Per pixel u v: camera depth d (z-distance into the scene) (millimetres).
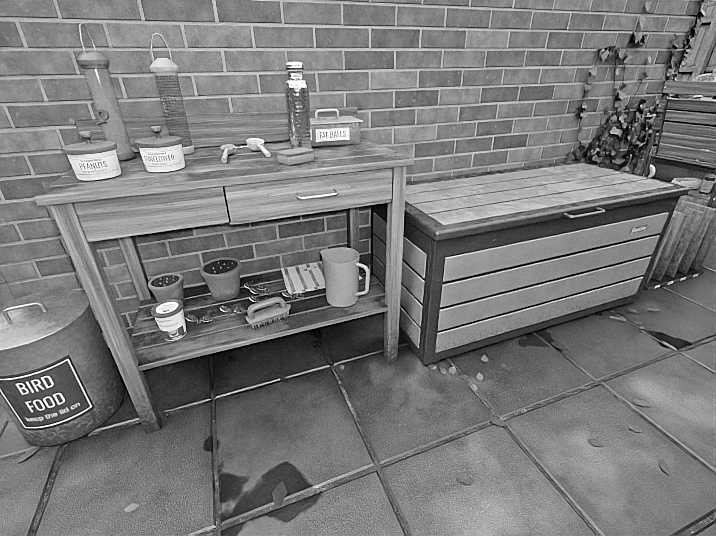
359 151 1226
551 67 1802
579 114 1959
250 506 1017
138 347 1202
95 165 927
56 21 1115
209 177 955
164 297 1354
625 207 1488
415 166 1765
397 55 1513
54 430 1165
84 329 1159
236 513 1002
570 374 1435
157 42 1219
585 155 2098
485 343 1545
